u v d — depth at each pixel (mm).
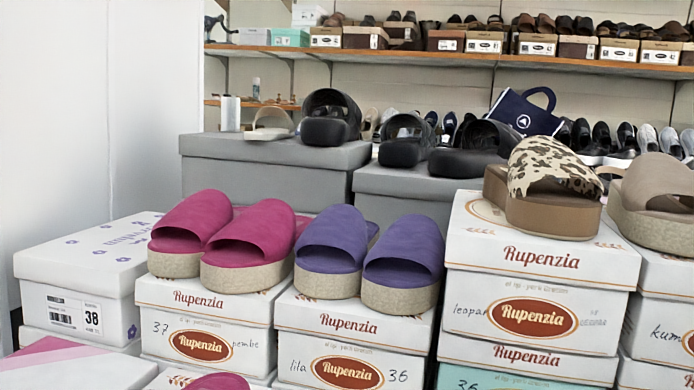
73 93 844
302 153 853
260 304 570
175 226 642
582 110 3303
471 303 498
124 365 597
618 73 2922
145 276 620
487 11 3340
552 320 481
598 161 2527
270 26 3744
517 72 3363
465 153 807
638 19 3112
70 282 637
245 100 3594
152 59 1049
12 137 732
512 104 2644
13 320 912
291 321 566
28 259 650
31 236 787
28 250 672
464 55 2827
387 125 1029
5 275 738
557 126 2579
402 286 537
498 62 2850
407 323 532
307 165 856
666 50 2552
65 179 849
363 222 654
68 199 861
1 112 709
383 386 556
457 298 501
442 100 3520
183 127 1194
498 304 491
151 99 1062
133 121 1012
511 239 476
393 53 2923
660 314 453
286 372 585
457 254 489
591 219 478
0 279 730
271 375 609
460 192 739
